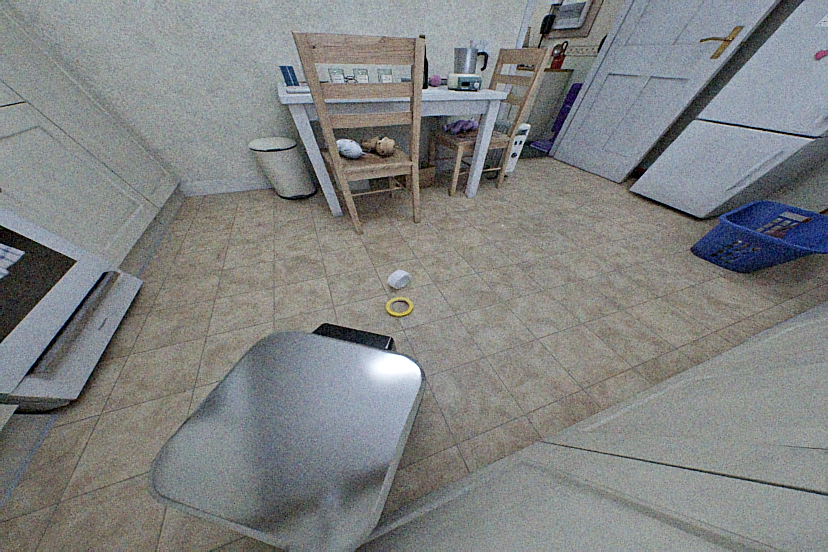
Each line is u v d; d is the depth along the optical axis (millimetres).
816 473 181
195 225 1425
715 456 248
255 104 1407
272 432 327
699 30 1399
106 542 507
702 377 564
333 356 414
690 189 1554
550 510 267
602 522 218
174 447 314
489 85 1582
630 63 1715
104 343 789
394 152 1276
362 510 274
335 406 353
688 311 1017
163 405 704
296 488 287
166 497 280
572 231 1472
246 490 285
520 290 1087
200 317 938
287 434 326
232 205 1619
